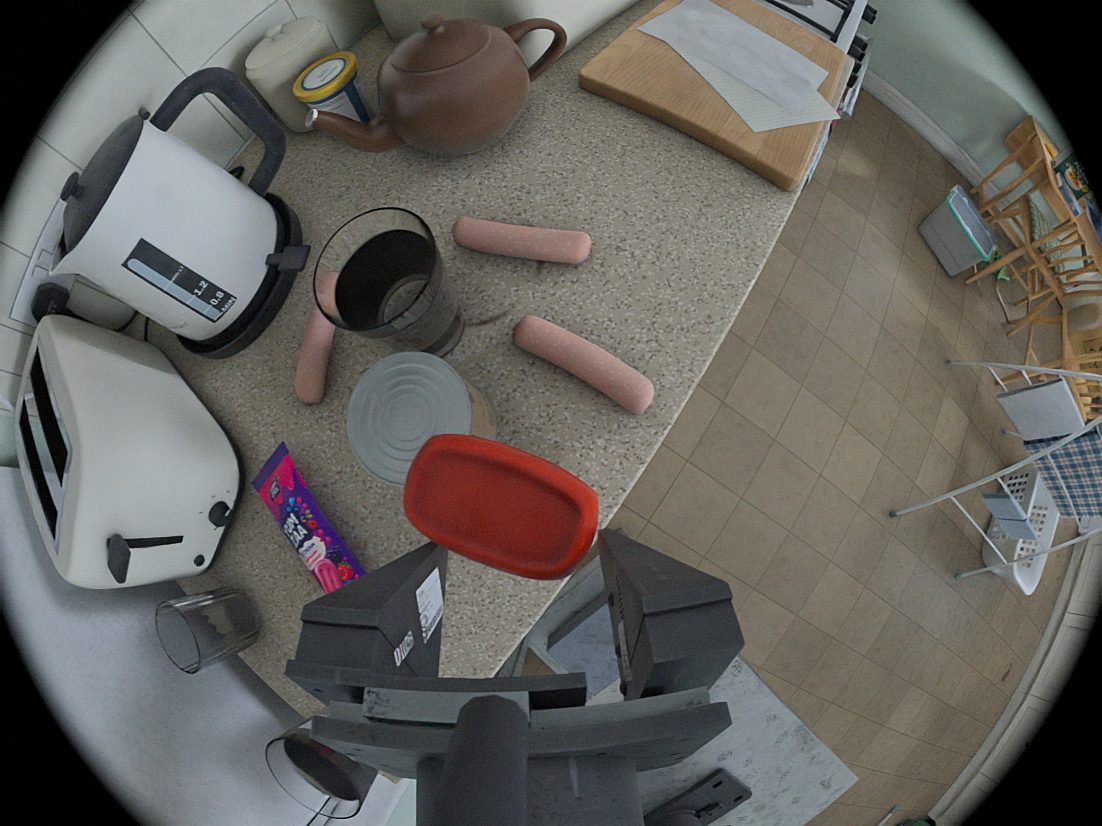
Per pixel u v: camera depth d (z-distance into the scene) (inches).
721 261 13.95
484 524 6.87
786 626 44.88
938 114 45.83
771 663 44.30
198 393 14.35
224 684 12.40
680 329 13.71
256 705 12.78
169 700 9.10
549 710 3.50
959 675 40.25
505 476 6.96
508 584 12.94
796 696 43.25
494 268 14.27
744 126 13.79
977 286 49.01
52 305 9.05
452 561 13.10
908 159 52.72
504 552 6.79
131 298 9.18
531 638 40.87
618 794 3.02
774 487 47.32
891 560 44.88
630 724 3.16
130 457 8.12
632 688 4.92
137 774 4.76
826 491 46.83
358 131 12.18
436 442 7.04
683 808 13.09
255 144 16.07
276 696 14.22
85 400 7.18
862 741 40.73
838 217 51.45
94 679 6.38
